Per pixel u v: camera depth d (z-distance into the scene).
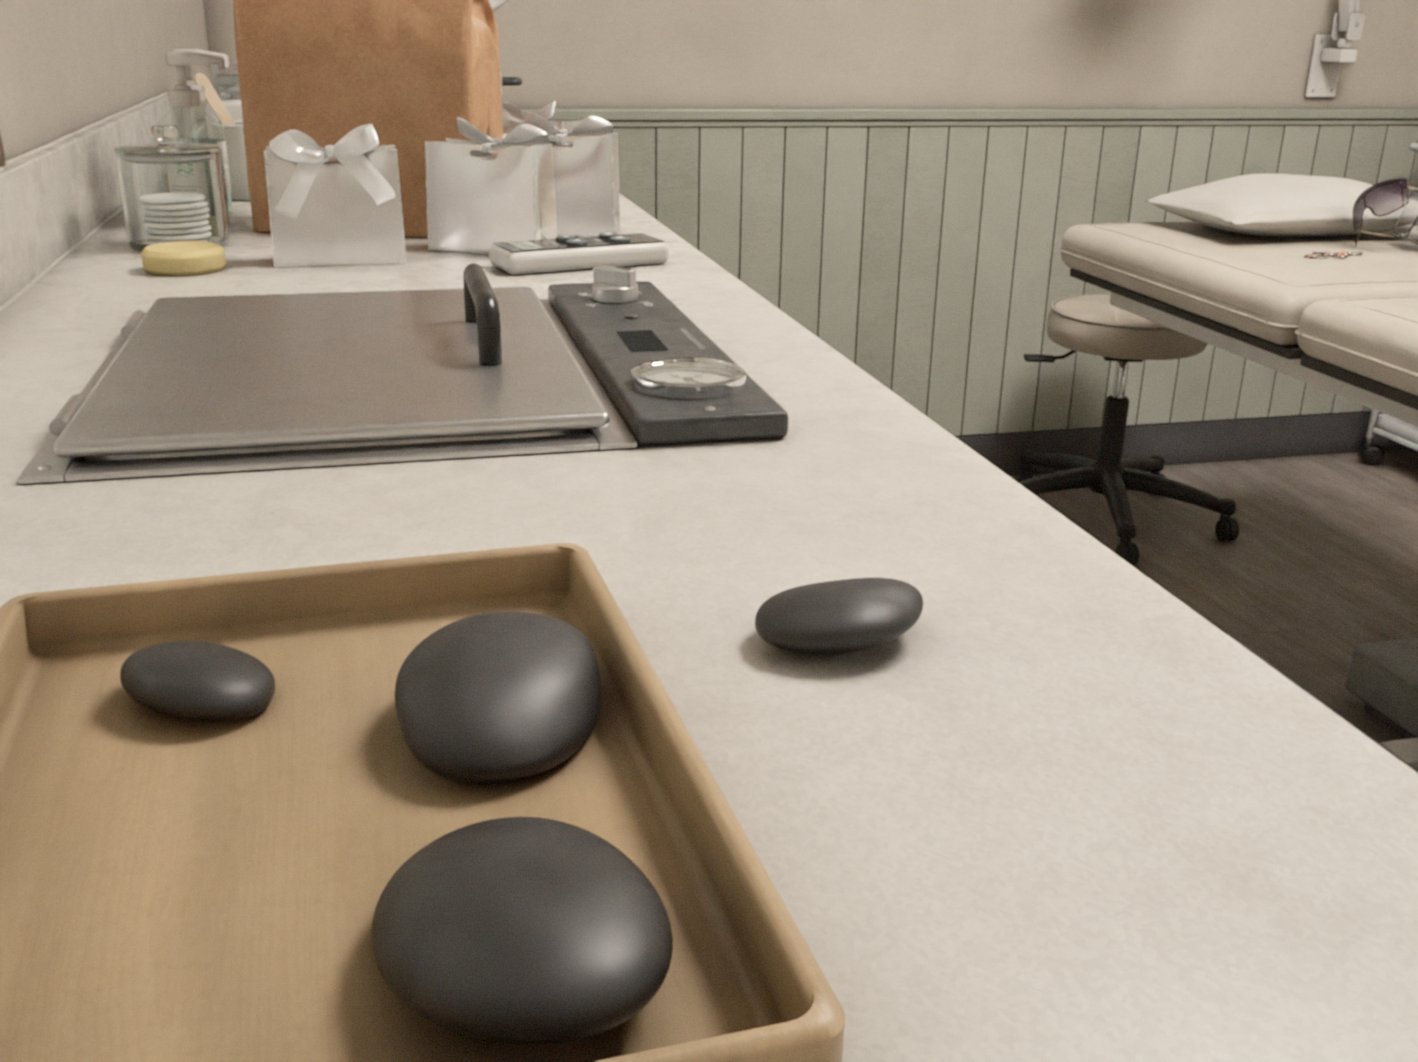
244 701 0.407
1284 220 2.243
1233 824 0.380
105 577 0.530
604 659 0.446
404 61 1.263
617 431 0.712
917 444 0.712
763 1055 0.258
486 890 0.292
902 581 0.491
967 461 0.686
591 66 2.743
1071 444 3.339
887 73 2.894
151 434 0.652
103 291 1.055
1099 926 0.336
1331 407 3.484
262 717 0.414
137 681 0.406
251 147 1.309
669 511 0.611
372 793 0.375
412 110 1.278
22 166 1.081
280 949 0.313
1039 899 0.346
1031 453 3.215
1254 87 3.112
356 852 0.349
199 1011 0.293
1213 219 2.294
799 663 0.470
